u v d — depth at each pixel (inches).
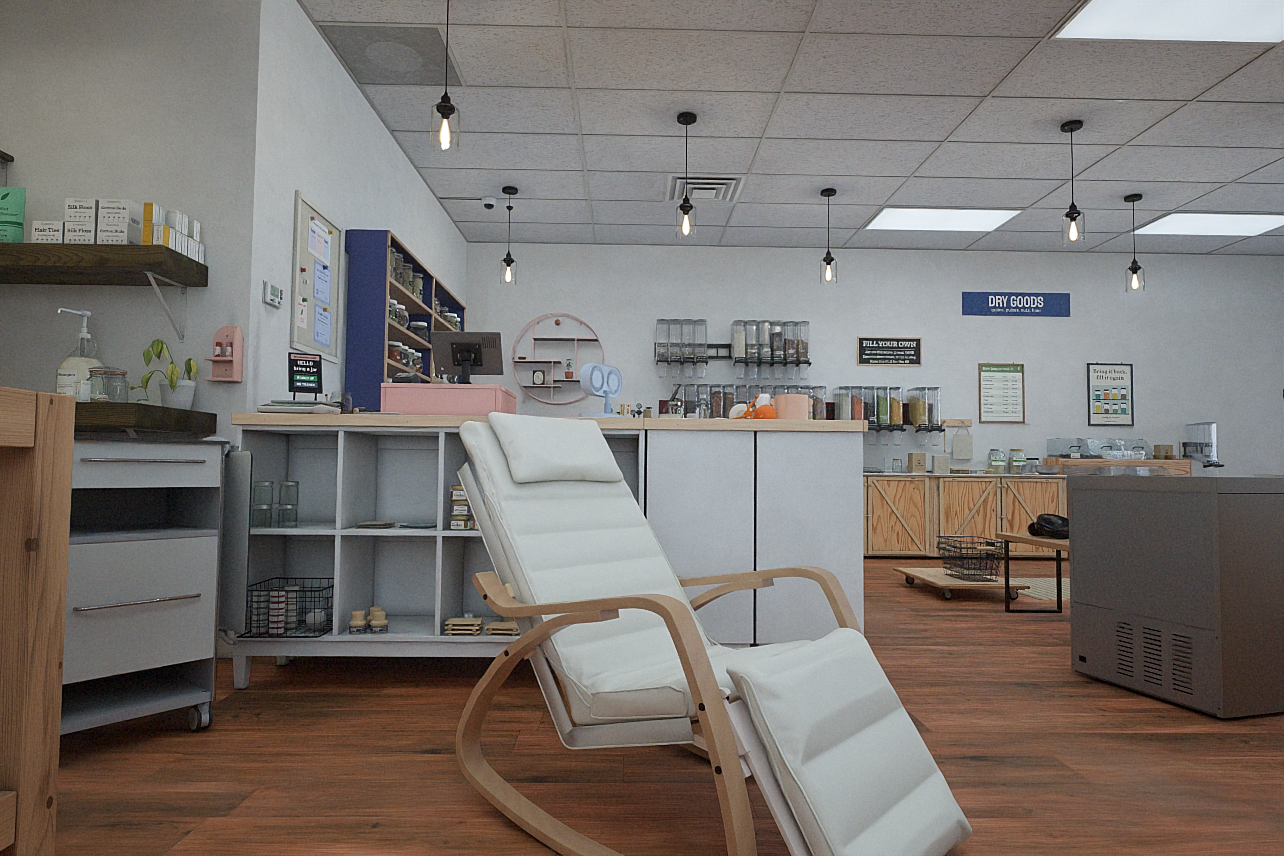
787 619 106.25
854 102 179.04
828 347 293.50
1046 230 271.75
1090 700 104.51
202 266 123.92
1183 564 101.31
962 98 175.91
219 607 97.25
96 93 126.81
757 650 70.48
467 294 291.54
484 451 75.88
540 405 290.09
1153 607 105.30
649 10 143.93
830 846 49.41
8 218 114.69
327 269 154.47
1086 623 115.70
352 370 165.93
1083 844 63.88
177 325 125.24
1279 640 99.13
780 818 51.24
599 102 180.34
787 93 174.45
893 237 281.86
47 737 53.01
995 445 293.03
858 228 271.21
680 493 106.78
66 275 118.81
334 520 120.45
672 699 57.29
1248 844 64.18
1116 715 98.13
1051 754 84.26
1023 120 187.20
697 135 197.58
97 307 125.11
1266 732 92.24
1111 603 111.70
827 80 169.10
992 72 164.98
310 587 114.92
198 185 126.43
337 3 142.80
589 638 69.75
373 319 166.56
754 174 222.41
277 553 117.24
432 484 121.04
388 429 106.38
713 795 72.72
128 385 112.11
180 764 78.85
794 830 51.43
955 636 144.39
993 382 293.85
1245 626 97.52
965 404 293.56
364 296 166.77
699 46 155.89
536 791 73.19
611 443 121.68
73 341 124.76
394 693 104.32
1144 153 205.56
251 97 127.33
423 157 213.30
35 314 124.84
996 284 296.08
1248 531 98.39
